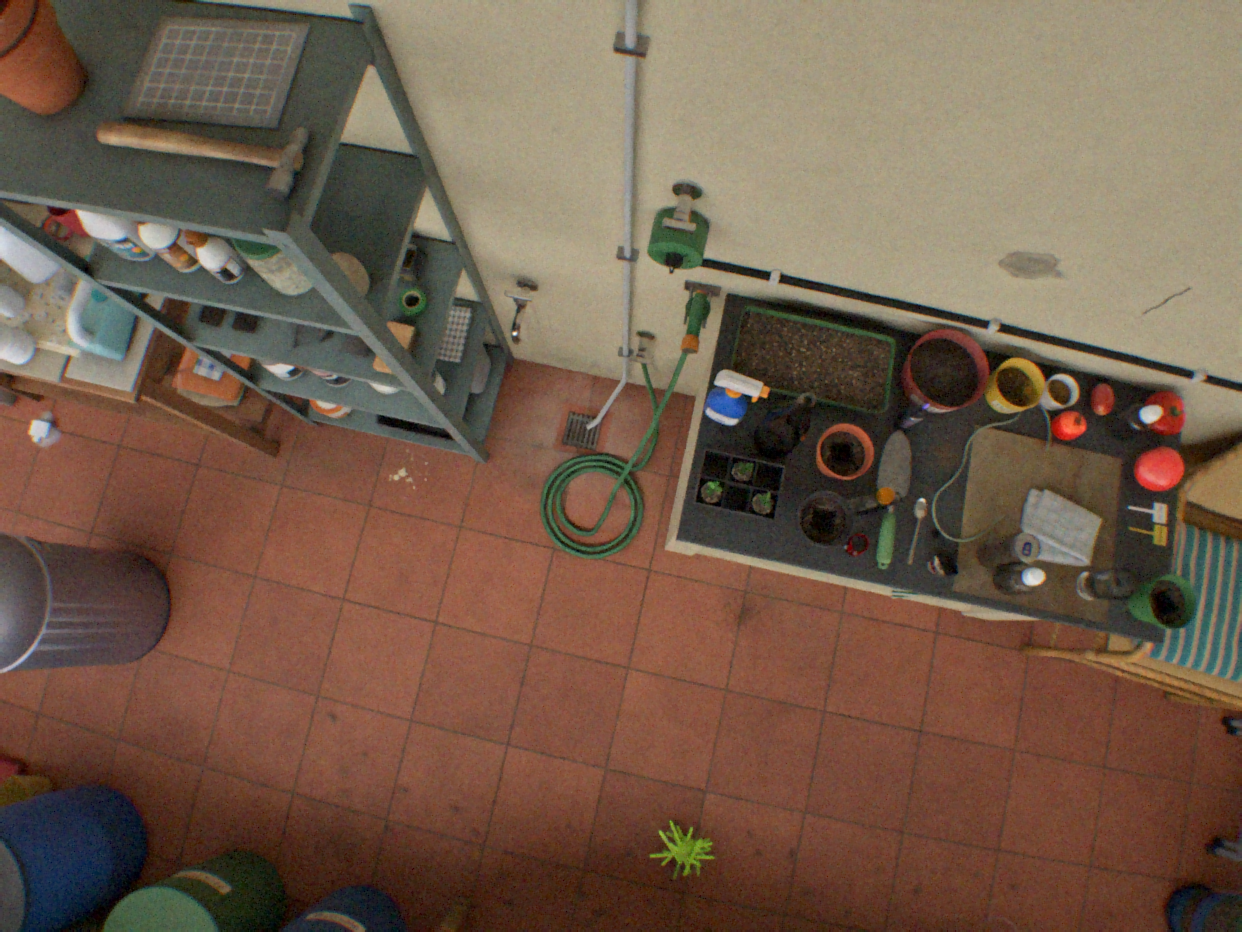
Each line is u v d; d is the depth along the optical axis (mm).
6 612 1659
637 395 2430
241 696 2255
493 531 2349
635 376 2366
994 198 1109
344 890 2084
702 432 1582
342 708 2247
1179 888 2082
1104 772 2180
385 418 2303
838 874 2138
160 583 2288
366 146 1371
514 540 2343
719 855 2154
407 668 2269
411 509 2365
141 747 2226
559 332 2131
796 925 2111
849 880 2134
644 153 1214
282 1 1020
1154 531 1527
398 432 2311
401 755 2219
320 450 2406
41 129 1004
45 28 893
